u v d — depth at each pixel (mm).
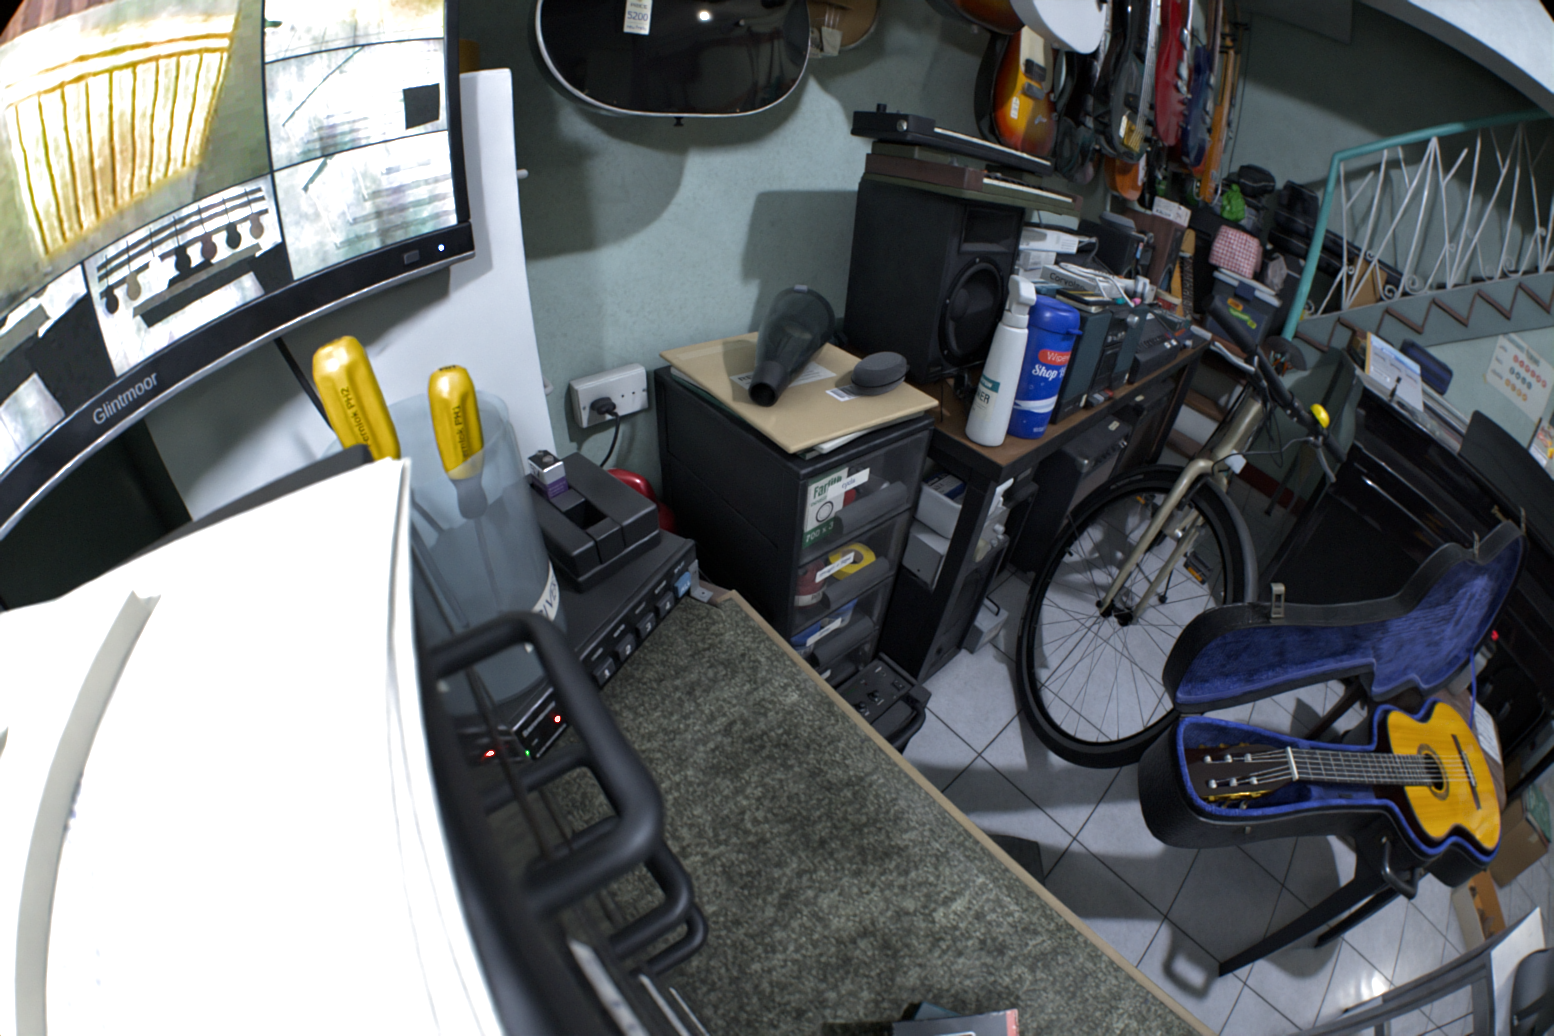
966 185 583
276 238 188
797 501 646
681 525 983
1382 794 449
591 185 614
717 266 818
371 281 258
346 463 116
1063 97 924
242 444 281
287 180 177
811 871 256
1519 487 533
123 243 101
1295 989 561
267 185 167
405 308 331
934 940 226
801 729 326
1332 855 794
